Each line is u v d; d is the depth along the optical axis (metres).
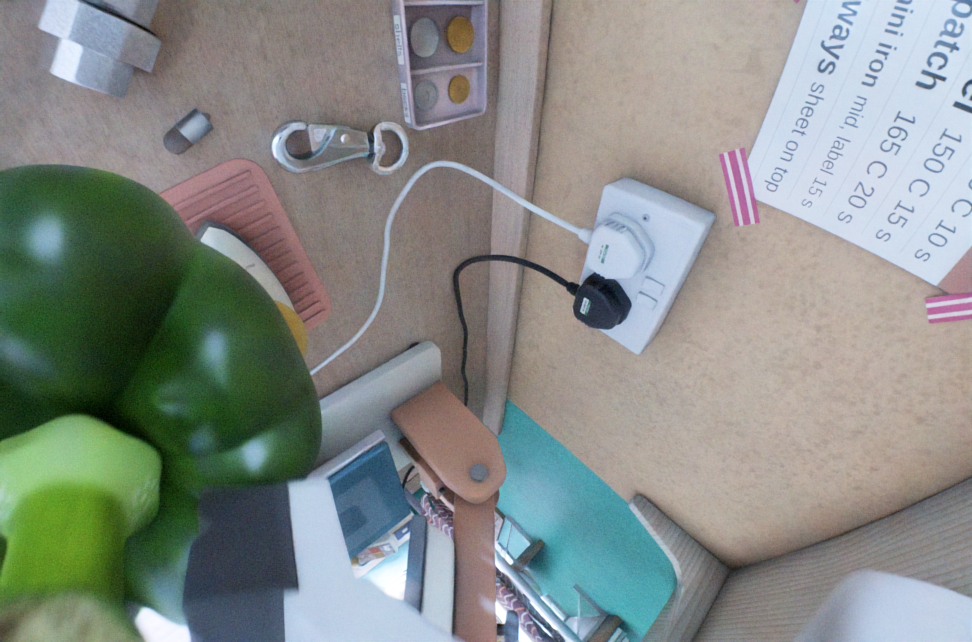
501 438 0.802
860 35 0.124
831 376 0.219
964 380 0.146
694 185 0.242
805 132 0.169
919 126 0.123
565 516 0.744
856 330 0.194
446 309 0.464
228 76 0.176
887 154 0.141
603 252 0.268
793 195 0.191
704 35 0.185
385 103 0.256
